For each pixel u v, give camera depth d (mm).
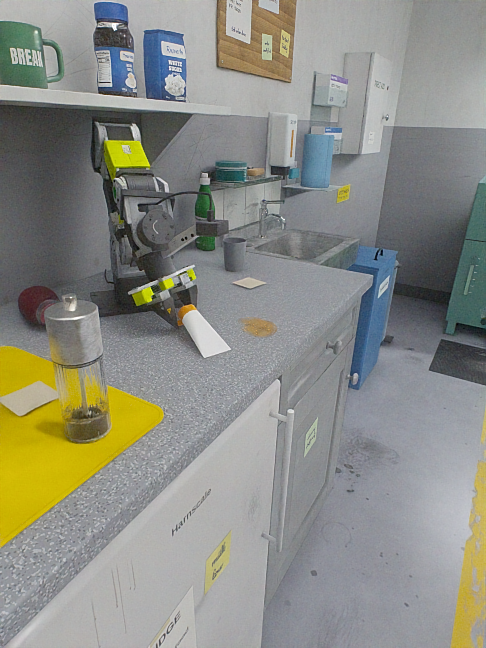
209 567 694
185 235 741
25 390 610
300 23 1718
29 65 716
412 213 3415
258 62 1505
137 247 772
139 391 632
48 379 650
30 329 808
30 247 944
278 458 900
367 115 2215
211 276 1122
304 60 1819
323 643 1170
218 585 748
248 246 1602
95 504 443
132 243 772
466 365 2587
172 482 549
